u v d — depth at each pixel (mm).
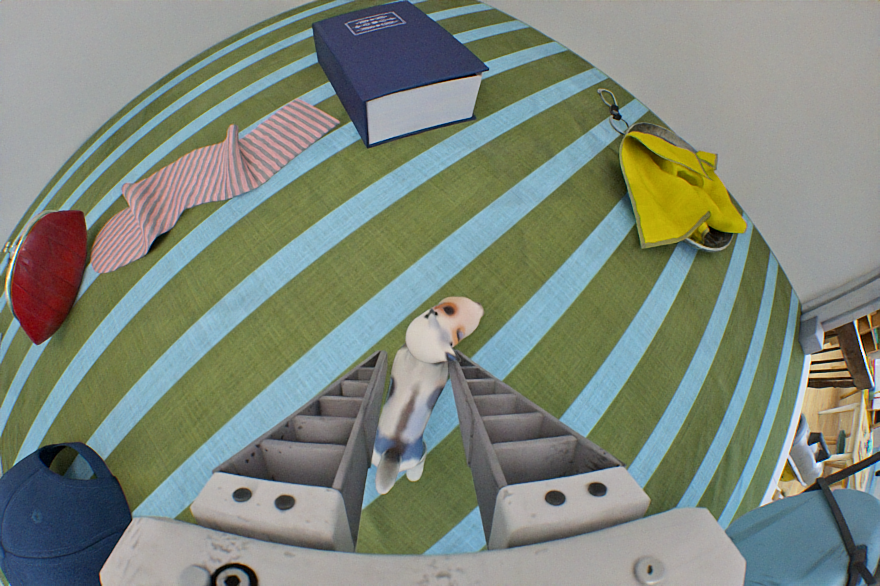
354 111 256
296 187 254
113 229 222
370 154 271
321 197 252
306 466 76
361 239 243
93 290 204
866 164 103
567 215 271
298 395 204
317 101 290
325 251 238
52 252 154
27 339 171
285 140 266
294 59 316
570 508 52
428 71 233
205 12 272
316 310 223
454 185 268
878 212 109
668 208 253
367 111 234
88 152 253
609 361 232
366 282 233
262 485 57
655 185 263
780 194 256
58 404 163
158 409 185
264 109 283
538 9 363
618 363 232
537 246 257
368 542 177
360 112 238
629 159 260
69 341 184
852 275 184
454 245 249
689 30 225
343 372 212
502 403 108
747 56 185
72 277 185
